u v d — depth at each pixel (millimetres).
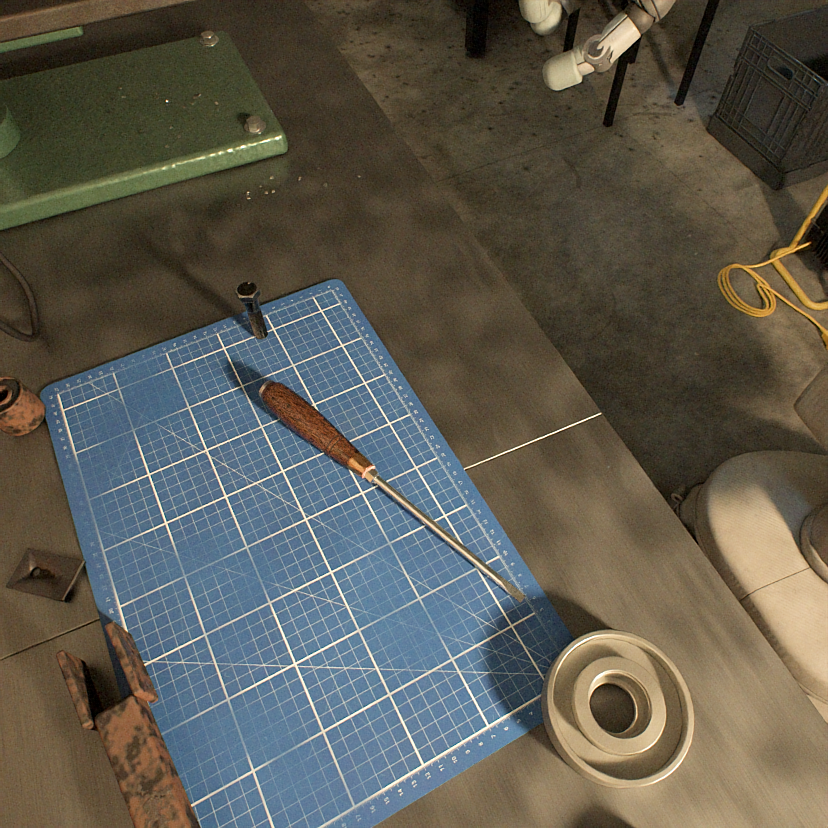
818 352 1770
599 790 436
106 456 571
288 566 517
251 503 547
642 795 434
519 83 2466
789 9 2756
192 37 893
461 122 2335
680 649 484
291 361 627
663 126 2318
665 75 2492
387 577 512
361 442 578
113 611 498
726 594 506
